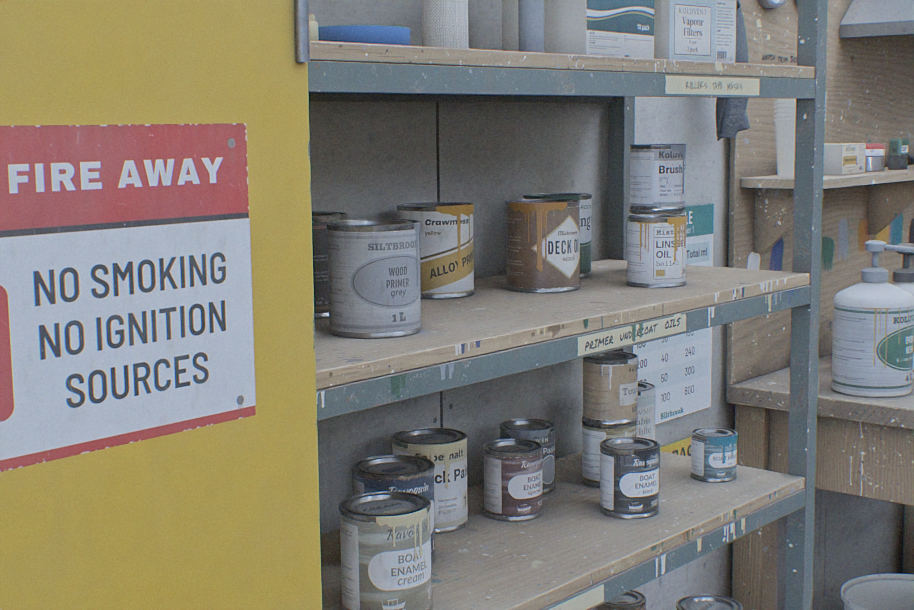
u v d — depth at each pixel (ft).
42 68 3.049
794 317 7.176
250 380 3.593
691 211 8.654
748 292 6.595
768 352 9.470
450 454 6.289
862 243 10.505
